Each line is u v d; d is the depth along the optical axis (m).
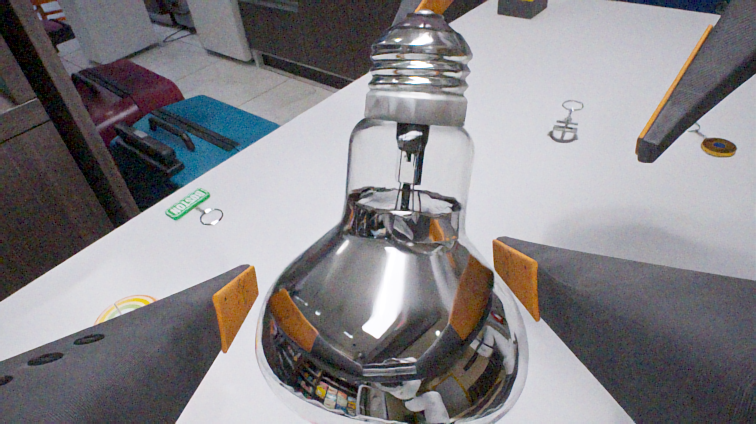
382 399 0.106
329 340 0.111
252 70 2.778
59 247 0.627
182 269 0.478
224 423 0.351
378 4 1.899
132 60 3.145
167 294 0.455
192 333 0.090
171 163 0.838
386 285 0.114
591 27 0.805
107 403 0.061
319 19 2.184
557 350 0.364
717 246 0.421
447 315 0.112
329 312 0.114
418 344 0.107
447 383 0.107
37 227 0.597
